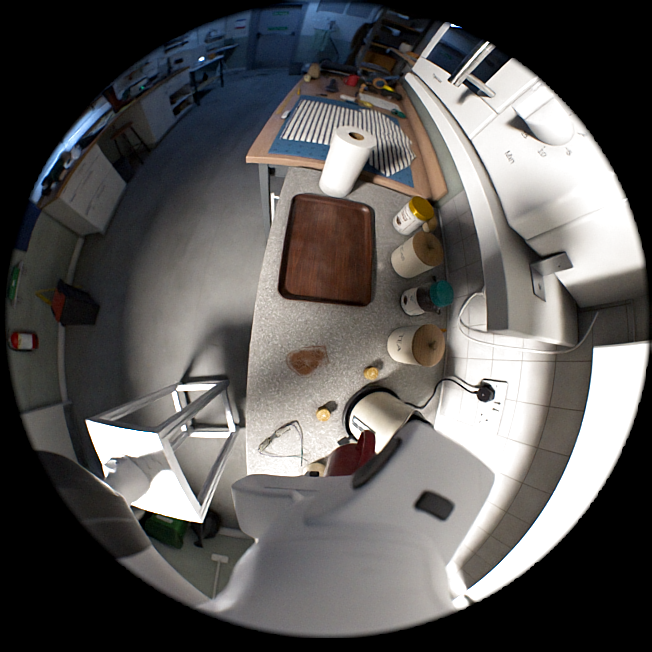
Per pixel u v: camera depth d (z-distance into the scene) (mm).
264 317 514
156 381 1151
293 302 533
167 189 1274
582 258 70
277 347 513
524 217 78
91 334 987
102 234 1059
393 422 364
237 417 1273
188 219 1316
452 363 584
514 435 288
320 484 141
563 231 63
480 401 427
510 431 304
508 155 72
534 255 128
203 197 1356
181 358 1226
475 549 172
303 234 552
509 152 70
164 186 1266
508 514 173
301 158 597
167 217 1269
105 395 972
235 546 843
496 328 111
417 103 695
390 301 593
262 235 1440
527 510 131
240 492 104
